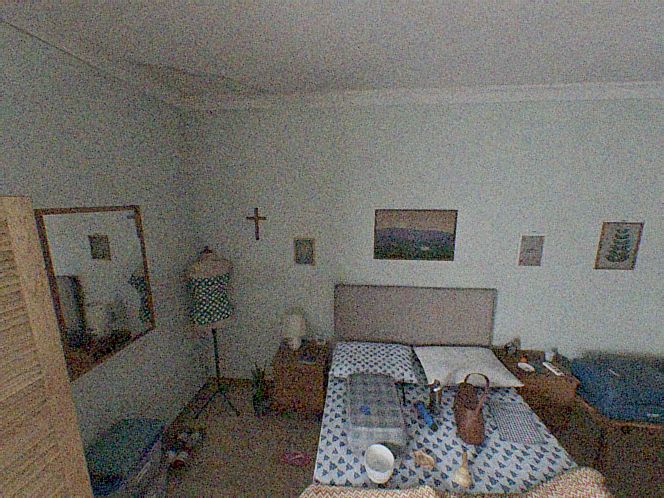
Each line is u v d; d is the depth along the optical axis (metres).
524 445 1.475
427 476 1.310
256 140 2.255
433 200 2.220
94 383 1.525
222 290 2.197
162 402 2.068
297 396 2.215
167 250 2.094
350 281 2.416
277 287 2.490
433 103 2.072
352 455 1.416
